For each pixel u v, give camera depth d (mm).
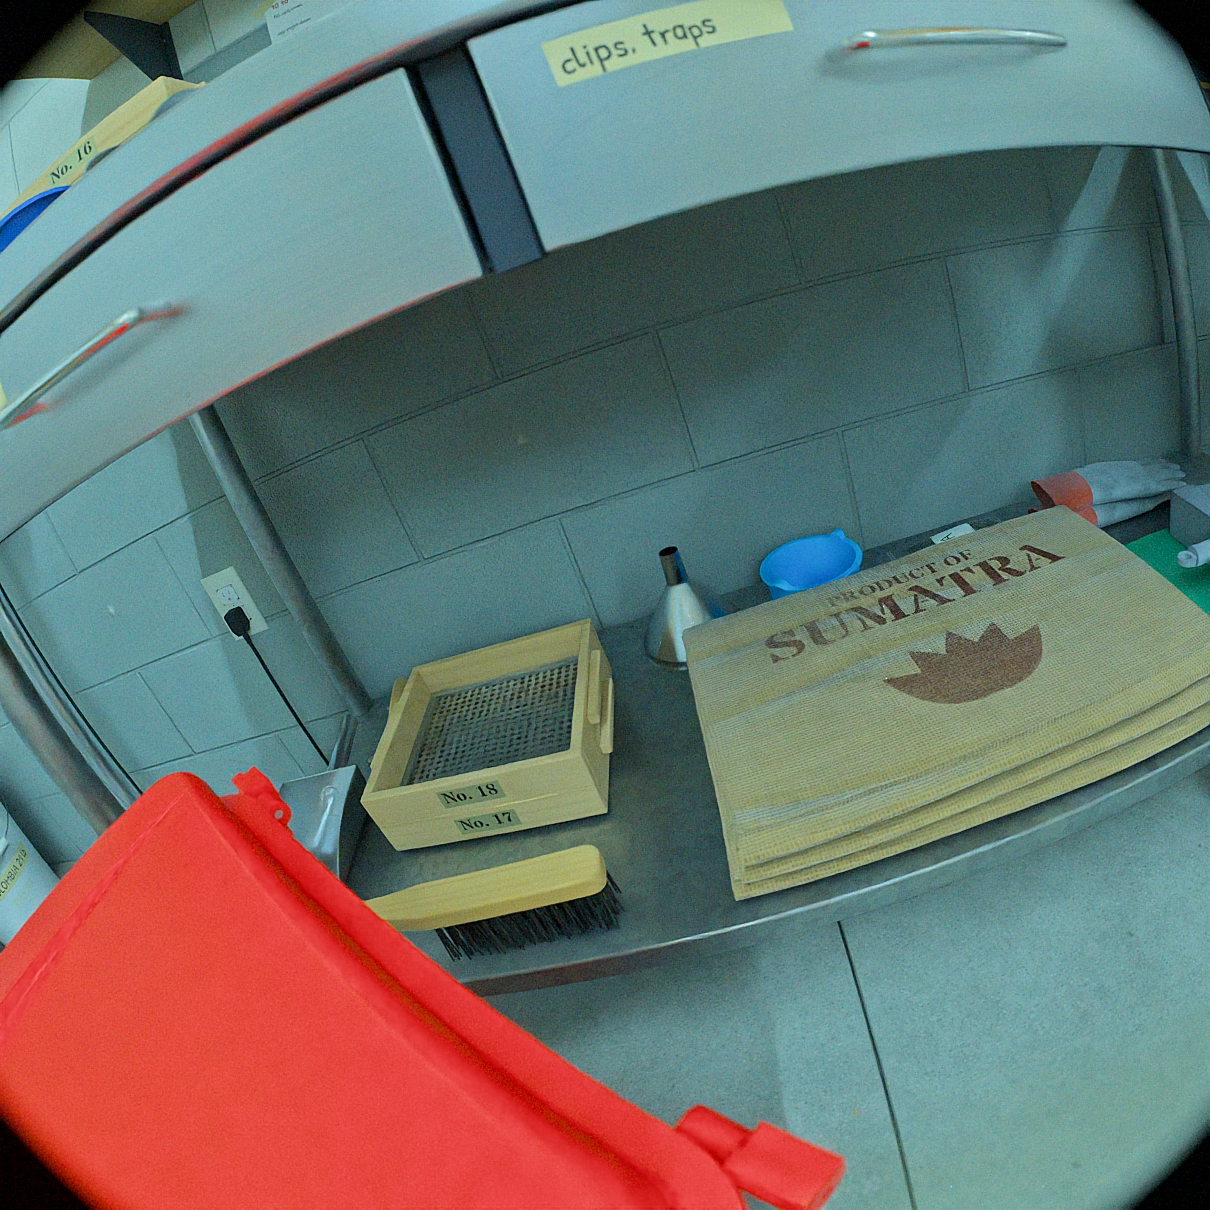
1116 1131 396
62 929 265
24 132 609
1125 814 704
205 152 244
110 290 279
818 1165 142
